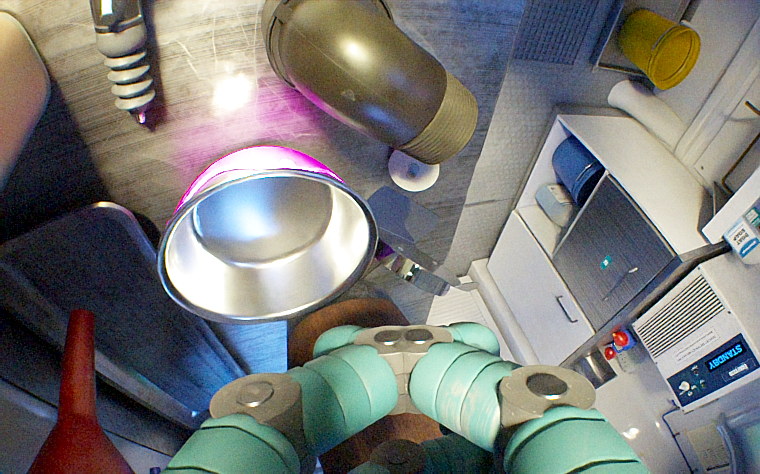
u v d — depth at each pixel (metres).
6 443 0.131
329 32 0.101
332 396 0.067
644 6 1.074
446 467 0.097
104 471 0.114
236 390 0.063
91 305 0.207
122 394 0.301
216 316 0.216
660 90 1.385
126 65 0.101
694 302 1.139
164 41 0.114
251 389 0.062
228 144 0.174
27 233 0.126
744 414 1.336
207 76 0.138
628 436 1.864
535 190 1.790
